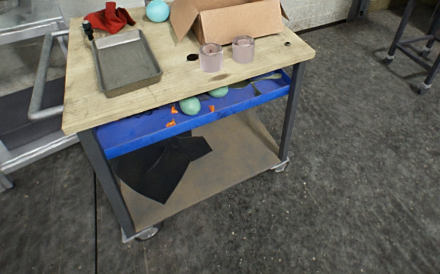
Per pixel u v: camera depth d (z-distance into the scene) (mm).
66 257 985
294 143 1414
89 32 821
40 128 1190
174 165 1134
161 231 1056
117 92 642
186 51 819
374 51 2158
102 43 803
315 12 2266
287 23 2173
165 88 684
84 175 1227
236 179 1099
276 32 873
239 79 753
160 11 913
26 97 1275
